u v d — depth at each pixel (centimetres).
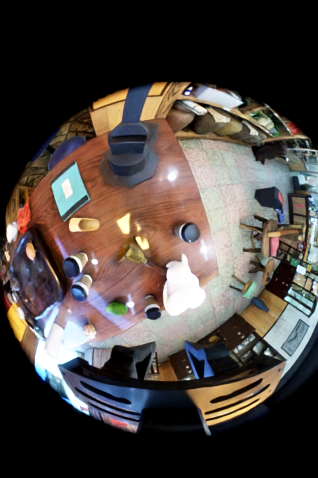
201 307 182.7
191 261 48.1
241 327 212.5
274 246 126.1
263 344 164.5
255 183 139.4
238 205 140.0
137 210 33.2
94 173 22.0
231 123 42.7
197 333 216.9
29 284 15.2
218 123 42.1
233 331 214.3
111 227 31.7
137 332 150.2
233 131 55.5
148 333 159.6
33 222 14.1
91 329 35.7
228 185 122.5
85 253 30.4
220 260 160.2
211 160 101.1
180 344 211.7
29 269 14.9
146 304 39.9
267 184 153.2
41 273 19.3
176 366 186.5
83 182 21.5
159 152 27.2
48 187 13.5
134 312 46.1
